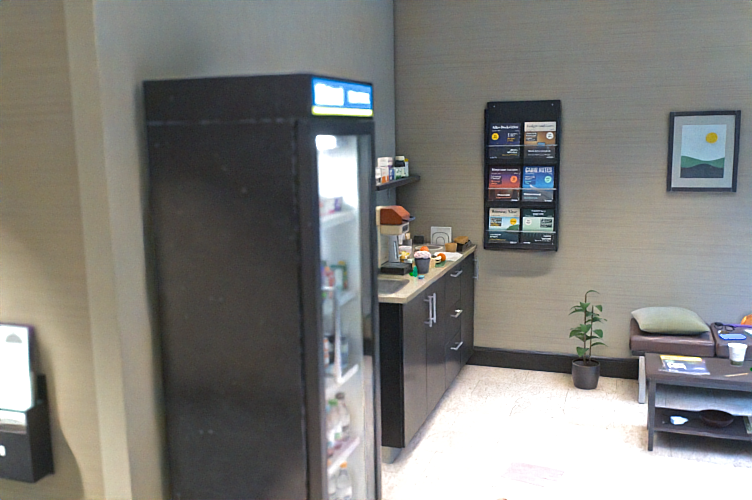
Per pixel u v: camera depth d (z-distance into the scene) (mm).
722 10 4615
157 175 2584
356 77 4661
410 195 5489
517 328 5375
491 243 5254
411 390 3939
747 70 4620
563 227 5151
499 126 5165
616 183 4987
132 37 2586
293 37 3792
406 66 5345
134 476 2683
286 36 3716
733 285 4843
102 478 2706
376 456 3111
